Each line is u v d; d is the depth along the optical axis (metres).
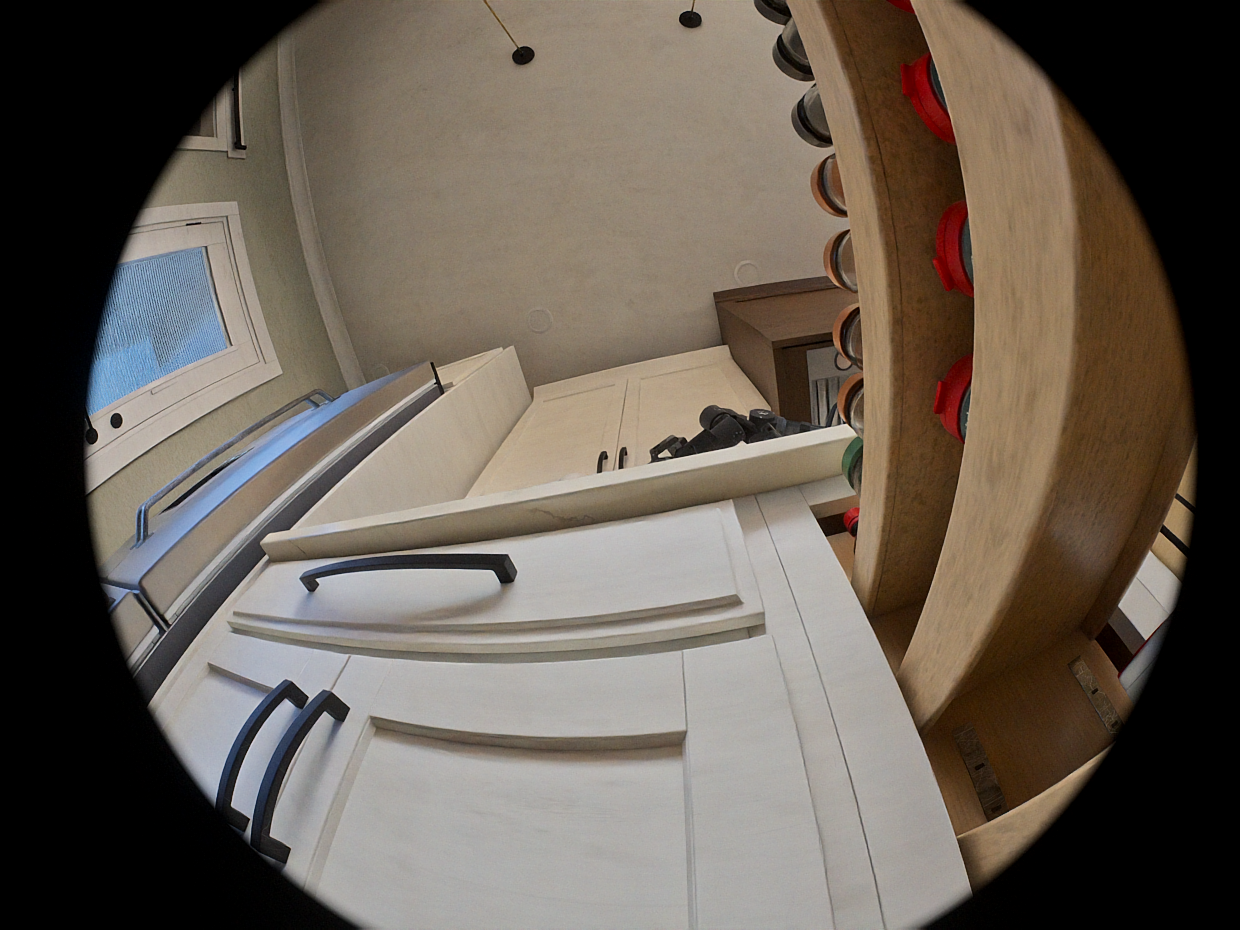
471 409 1.362
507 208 1.807
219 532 0.411
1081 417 0.087
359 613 0.310
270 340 1.502
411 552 0.403
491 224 1.844
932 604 0.157
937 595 0.152
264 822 0.091
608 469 1.131
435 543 0.432
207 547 0.379
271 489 0.547
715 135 1.621
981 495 0.116
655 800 0.151
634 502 0.398
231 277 1.204
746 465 0.378
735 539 0.318
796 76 0.182
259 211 1.311
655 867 0.117
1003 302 0.085
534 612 0.284
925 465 0.198
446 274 1.961
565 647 0.265
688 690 0.202
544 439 1.478
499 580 0.319
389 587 0.341
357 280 1.938
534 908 0.099
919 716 0.162
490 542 0.392
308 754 0.166
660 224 1.860
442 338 2.133
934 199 0.133
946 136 0.096
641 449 1.216
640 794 0.156
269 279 1.475
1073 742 0.100
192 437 1.009
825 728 0.173
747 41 1.325
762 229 1.851
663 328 2.116
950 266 0.120
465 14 1.187
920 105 0.092
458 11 1.168
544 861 0.124
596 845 0.131
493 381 1.582
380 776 0.167
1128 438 0.089
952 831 0.091
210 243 1.023
